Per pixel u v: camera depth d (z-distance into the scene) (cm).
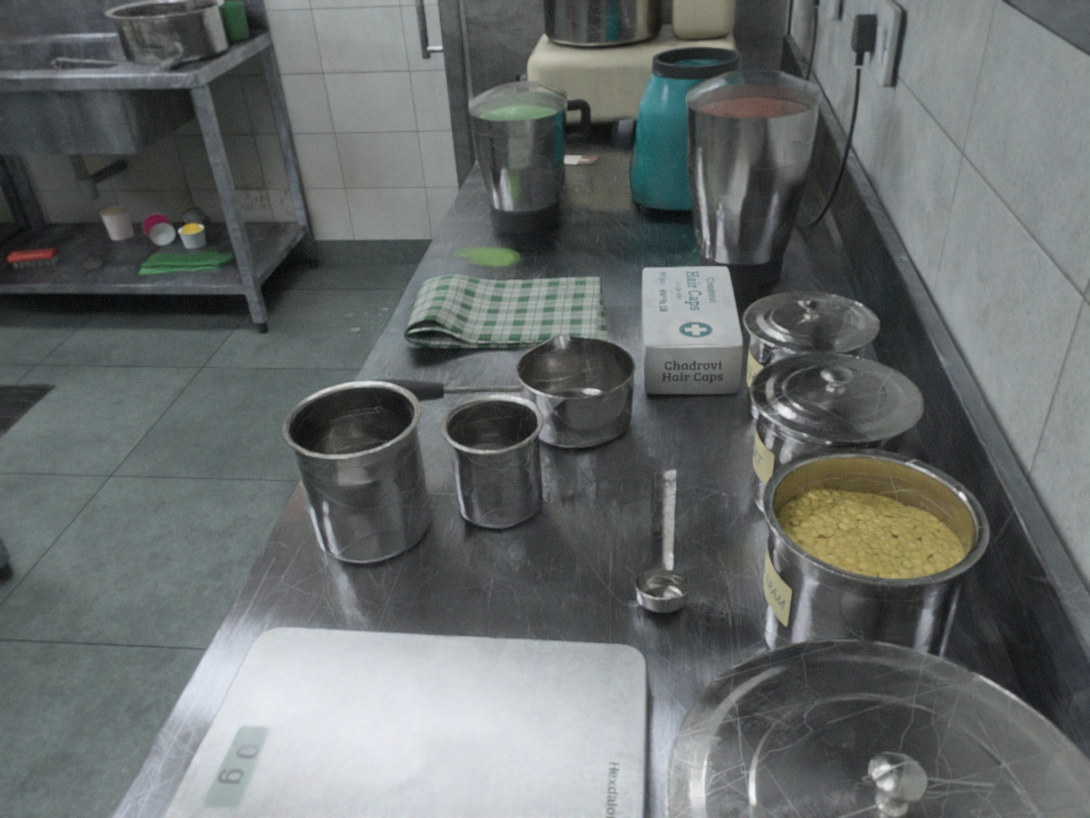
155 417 261.7
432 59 300.0
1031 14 34.1
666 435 91.1
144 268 306.4
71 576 206.9
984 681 50.4
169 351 295.1
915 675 50.7
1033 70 69.2
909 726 47.9
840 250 124.9
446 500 84.4
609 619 70.7
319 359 284.9
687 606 71.4
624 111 173.4
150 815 59.0
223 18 284.5
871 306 107.9
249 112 317.7
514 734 60.3
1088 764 46.0
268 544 80.6
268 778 58.7
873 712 48.7
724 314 99.1
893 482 67.2
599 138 175.5
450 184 323.3
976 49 81.9
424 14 214.6
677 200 137.8
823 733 47.8
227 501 226.6
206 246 321.4
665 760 60.0
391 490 74.4
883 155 115.1
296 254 346.3
